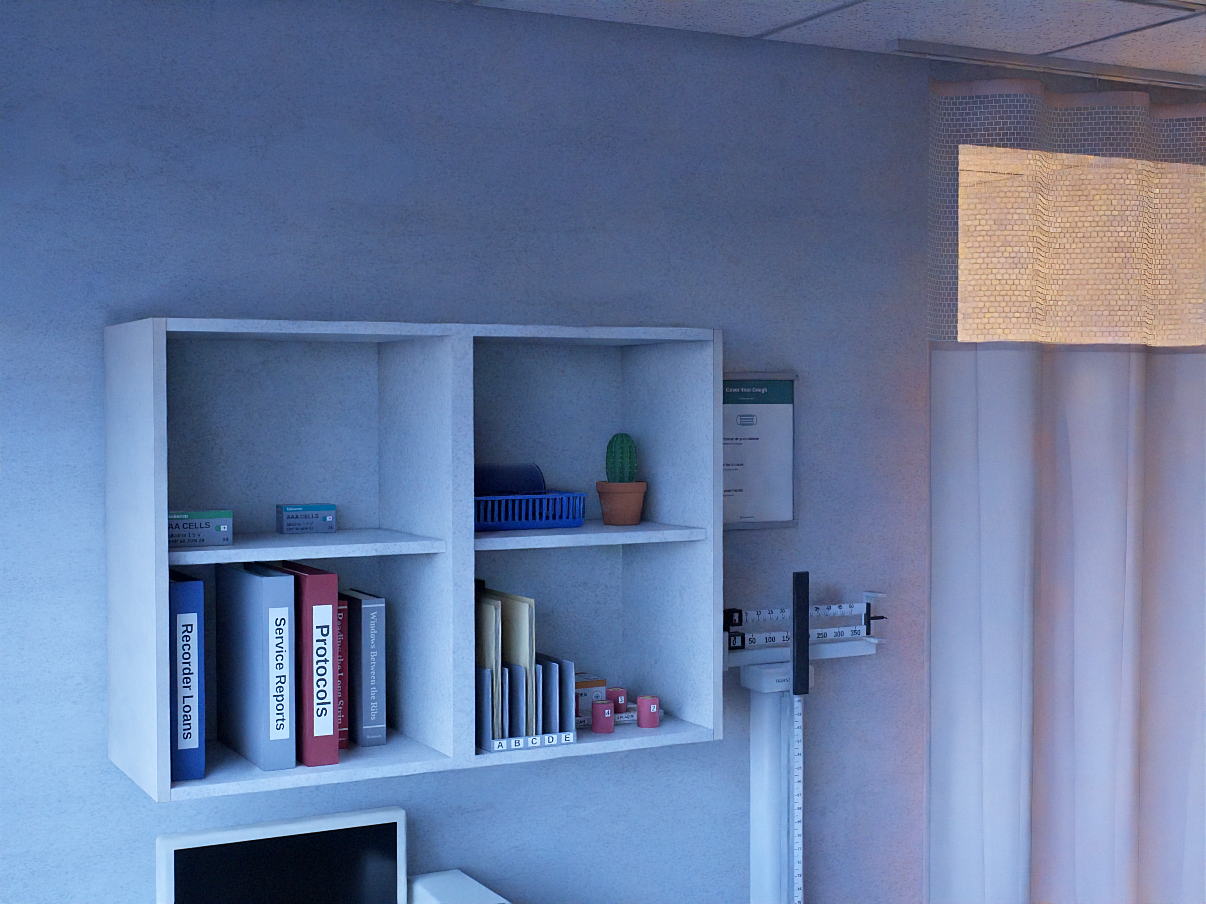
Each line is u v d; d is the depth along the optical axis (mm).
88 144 2679
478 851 3028
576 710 2868
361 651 2704
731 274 3249
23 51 2630
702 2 2943
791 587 3126
